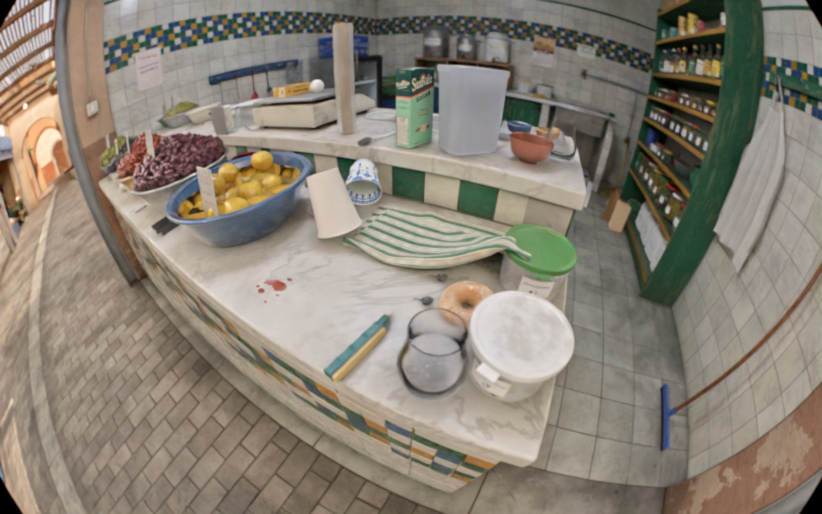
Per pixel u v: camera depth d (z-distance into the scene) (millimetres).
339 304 412
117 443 636
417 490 780
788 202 406
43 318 981
